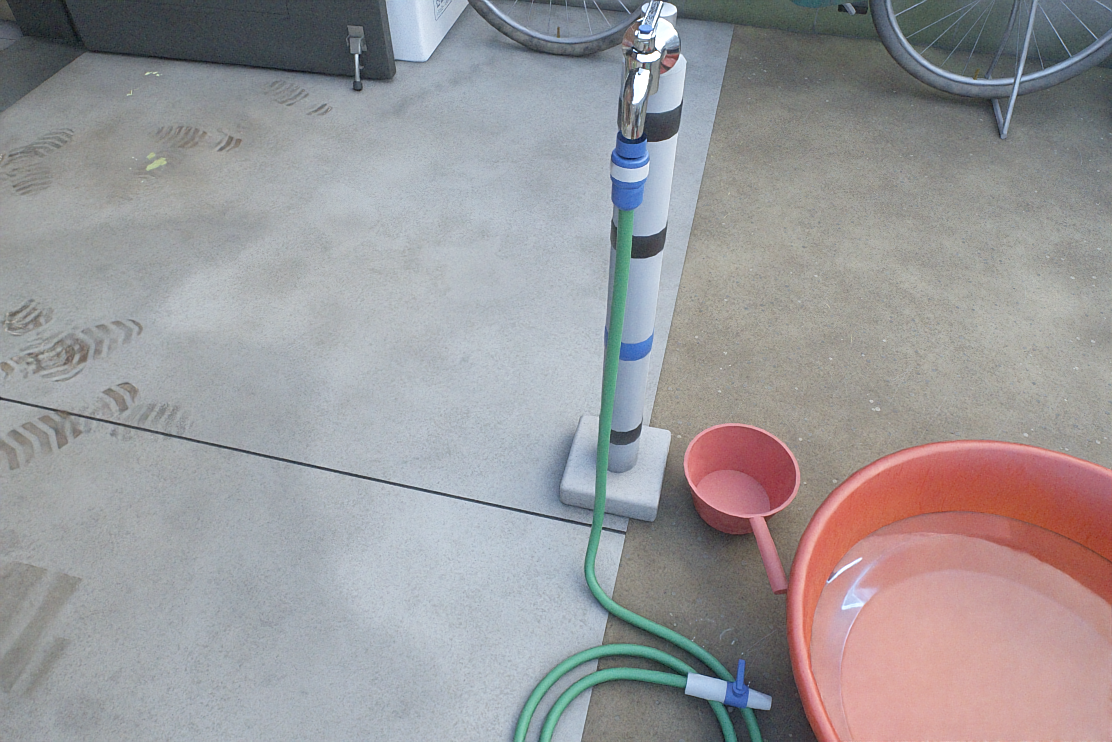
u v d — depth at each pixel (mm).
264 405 1368
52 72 2177
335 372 1420
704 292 1574
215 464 1283
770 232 1698
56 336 1481
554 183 1816
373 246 1661
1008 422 1350
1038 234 1694
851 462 1292
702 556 1177
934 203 1772
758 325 1506
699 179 1827
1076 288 1584
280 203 1764
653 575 1153
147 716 1014
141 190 1799
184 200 1773
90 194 1789
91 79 2154
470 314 1522
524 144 1927
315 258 1635
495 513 1222
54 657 1066
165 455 1295
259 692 1036
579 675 1052
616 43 2168
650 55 663
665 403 1375
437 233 1691
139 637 1085
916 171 1856
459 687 1041
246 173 1844
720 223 1722
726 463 1267
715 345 1475
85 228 1704
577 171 1849
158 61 2223
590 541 1124
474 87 2117
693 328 1504
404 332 1489
